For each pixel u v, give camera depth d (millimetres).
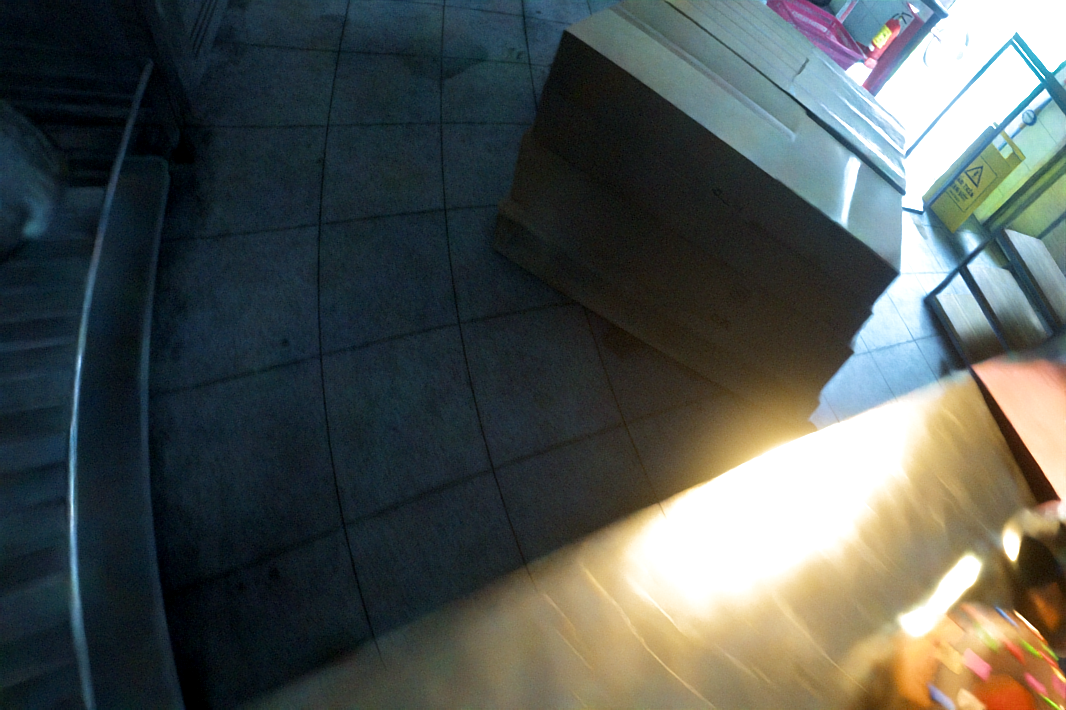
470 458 575
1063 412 394
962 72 6905
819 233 923
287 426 293
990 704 185
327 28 382
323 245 384
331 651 273
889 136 1350
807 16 2005
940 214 2757
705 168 766
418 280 560
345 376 399
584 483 745
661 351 1006
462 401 591
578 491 729
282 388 293
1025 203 1822
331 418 363
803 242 932
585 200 746
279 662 204
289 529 266
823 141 1040
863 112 1293
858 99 1319
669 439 936
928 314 2097
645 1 725
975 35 5034
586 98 617
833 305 1033
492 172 763
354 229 445
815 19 2051
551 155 663
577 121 637
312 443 326
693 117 699
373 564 372
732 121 783
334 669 268
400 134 556
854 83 1364
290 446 292
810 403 1185
